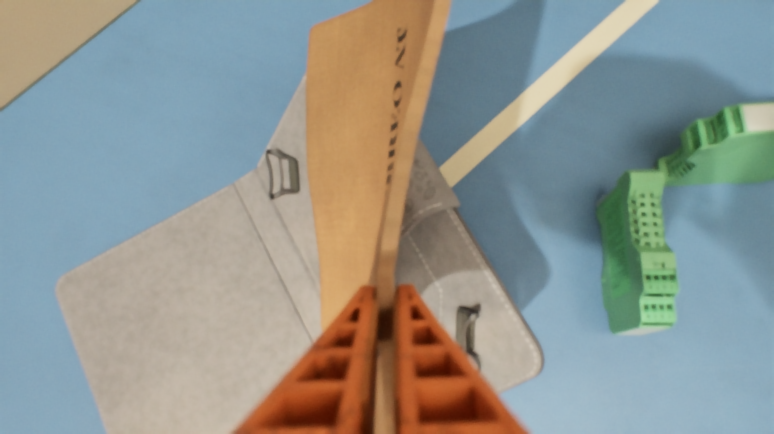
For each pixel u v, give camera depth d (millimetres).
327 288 407
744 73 523
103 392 490
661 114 519
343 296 383
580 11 554
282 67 565
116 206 541
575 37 547
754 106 398
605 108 525
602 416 457
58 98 577
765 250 480
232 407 478
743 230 486
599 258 490
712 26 538
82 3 558
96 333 504
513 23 556
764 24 534
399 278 407
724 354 462
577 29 549
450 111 538
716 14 541
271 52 570
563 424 458
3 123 575
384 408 151
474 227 506
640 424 453
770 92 516
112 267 519
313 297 493
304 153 462
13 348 513
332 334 121
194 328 498
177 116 560
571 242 496
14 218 546
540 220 503
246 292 503
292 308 496
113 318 507
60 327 514
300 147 465
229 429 473
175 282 511
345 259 381
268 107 555
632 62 535
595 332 474
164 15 593
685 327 470
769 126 393
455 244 358
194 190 538
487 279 345
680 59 532
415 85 149
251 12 585
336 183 386
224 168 542
